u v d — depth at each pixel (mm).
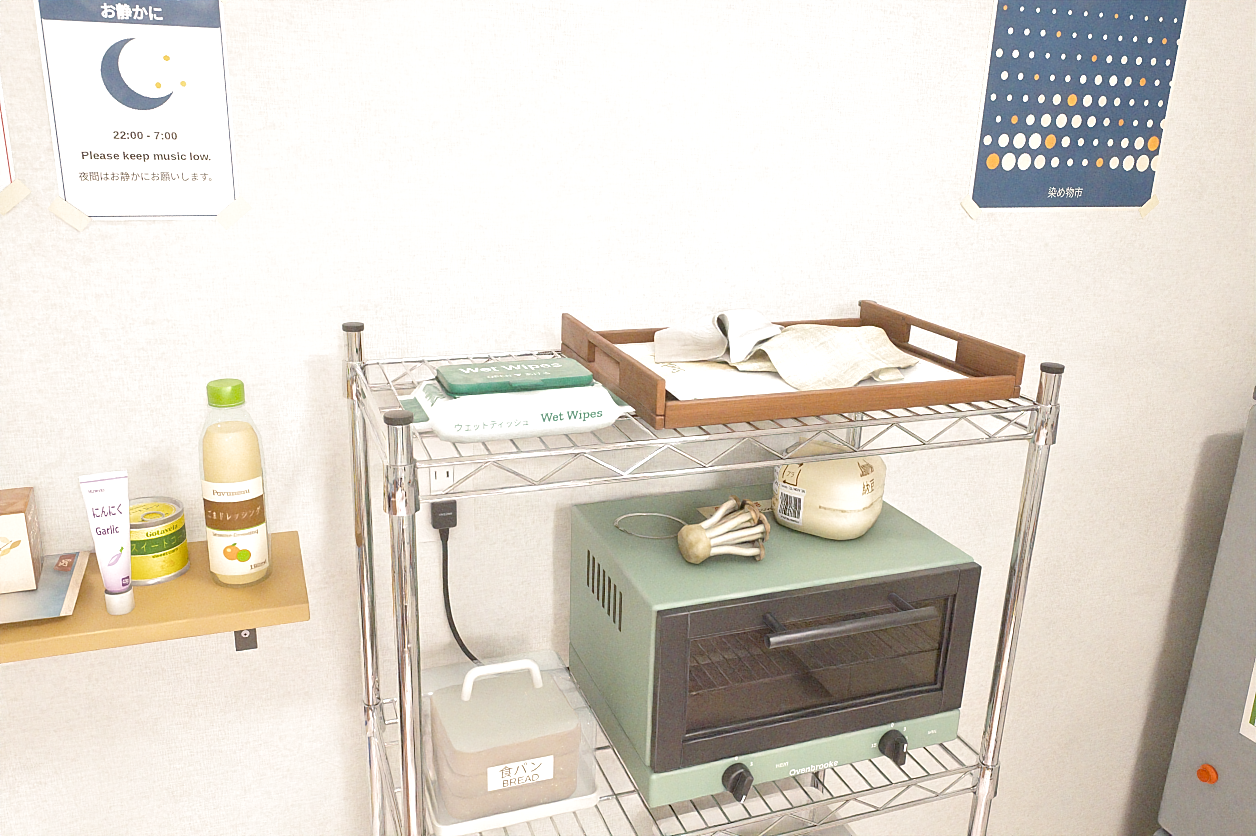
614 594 967
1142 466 1476
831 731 971
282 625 1086
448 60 978
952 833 1567
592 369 943
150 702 1060
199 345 974
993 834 1602
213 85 913
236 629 894
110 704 1046
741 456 1228
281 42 923
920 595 960
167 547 934
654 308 1130
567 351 1013
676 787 925
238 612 891
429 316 1044
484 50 987
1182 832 1529
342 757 1158
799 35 1096
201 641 1060
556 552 1178
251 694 1097
